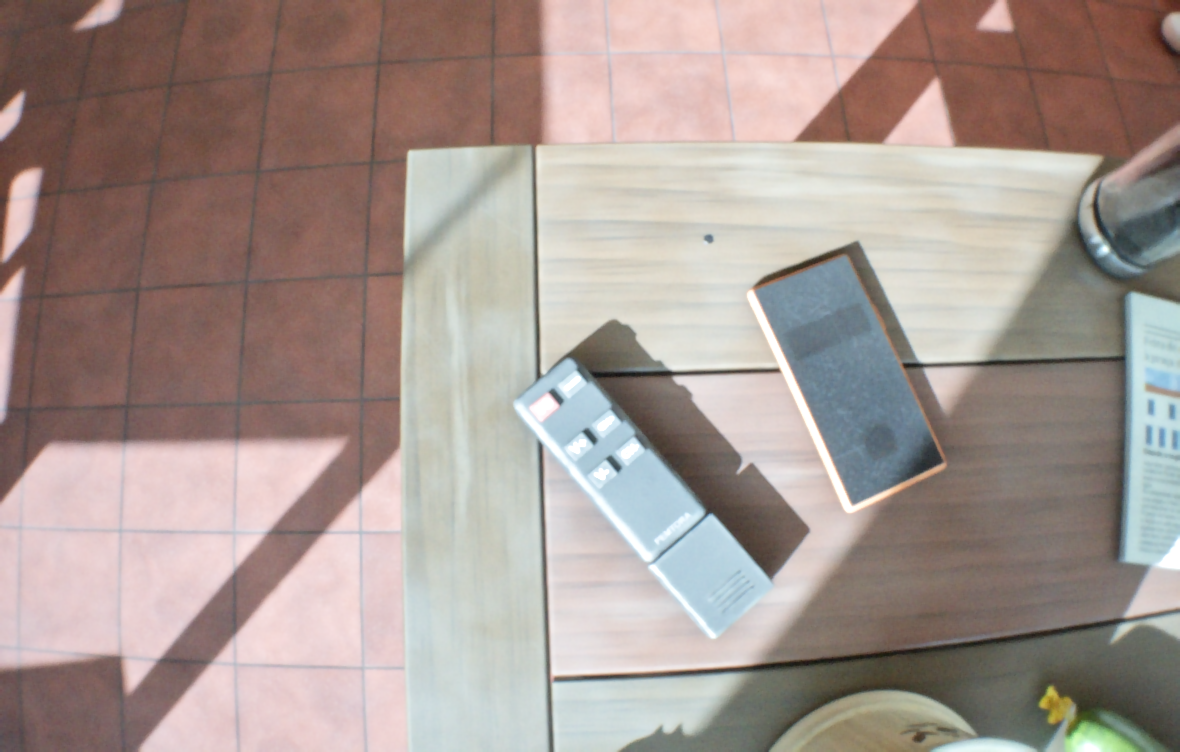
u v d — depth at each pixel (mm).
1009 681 538
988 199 624
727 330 594
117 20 1533
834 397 573
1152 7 1599
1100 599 552
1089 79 1538
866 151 630
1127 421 580
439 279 599
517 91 1491
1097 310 604
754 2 1550
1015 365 593
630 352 589
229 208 1431
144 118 1475
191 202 1433
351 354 1371
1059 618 549
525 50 1513
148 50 1513
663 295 599
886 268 607
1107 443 580
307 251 1413
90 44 1519
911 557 559
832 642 545
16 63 1511
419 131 1469
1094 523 565
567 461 549
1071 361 607
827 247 610
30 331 1371
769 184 621
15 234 1417
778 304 588
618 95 1492
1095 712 506
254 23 1526
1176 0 1610
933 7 1564
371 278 1403
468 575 551
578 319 594
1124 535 557
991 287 606
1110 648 542
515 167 621
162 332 1375
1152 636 544
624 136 1472
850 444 566
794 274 595
